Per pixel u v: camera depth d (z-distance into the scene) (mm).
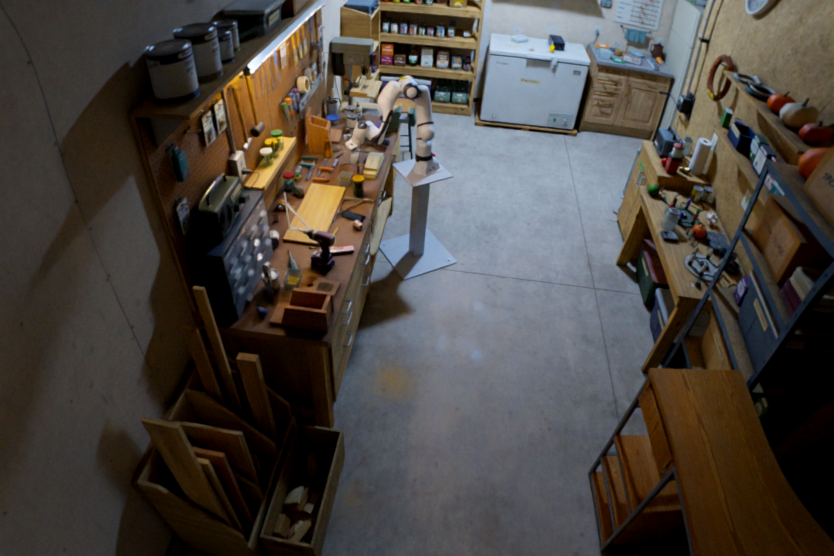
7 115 1171
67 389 1580
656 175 3836
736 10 3304
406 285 4023
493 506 2754
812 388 2226
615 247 4469
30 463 1389
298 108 3446
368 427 3089
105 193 1683
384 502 2756
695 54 4035
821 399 2175
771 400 2364
